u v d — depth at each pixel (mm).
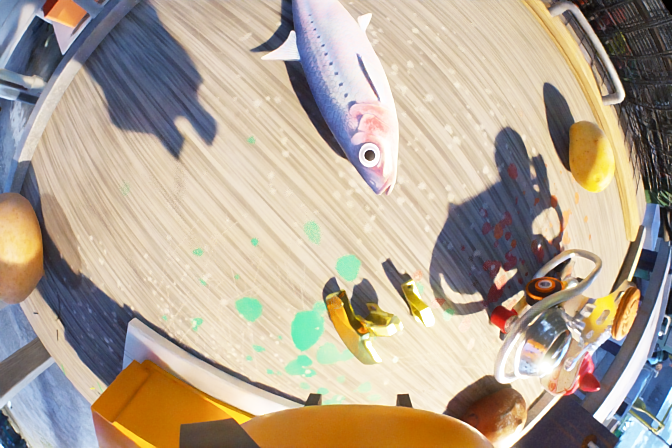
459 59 167
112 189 162
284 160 171
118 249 169
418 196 180
